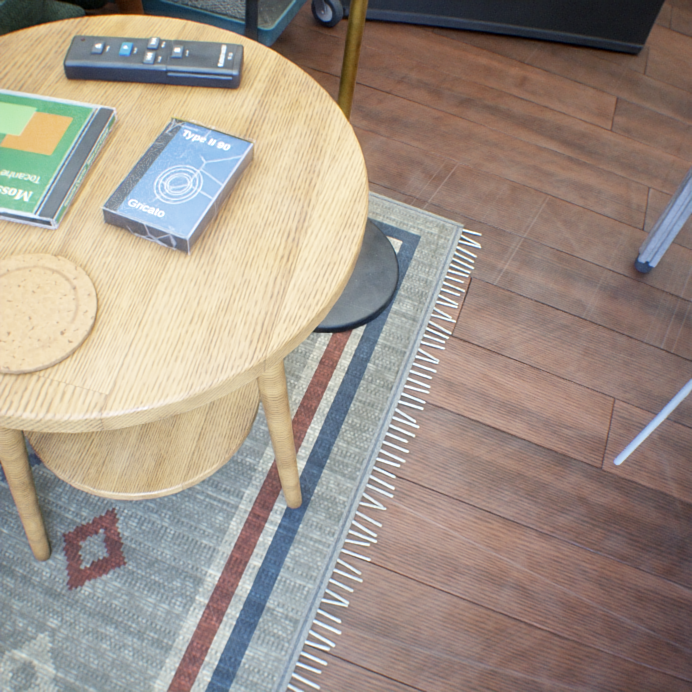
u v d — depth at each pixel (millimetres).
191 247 511
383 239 1206
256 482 983
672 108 1535
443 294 1188
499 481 1023
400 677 871
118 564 905
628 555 981
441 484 1013
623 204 1349
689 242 1316
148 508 948
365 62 1495
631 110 1511
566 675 888
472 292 1197
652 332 1192
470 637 905
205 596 896
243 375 471
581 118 1473
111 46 598
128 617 872
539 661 895
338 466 1007
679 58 1652
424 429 1056
